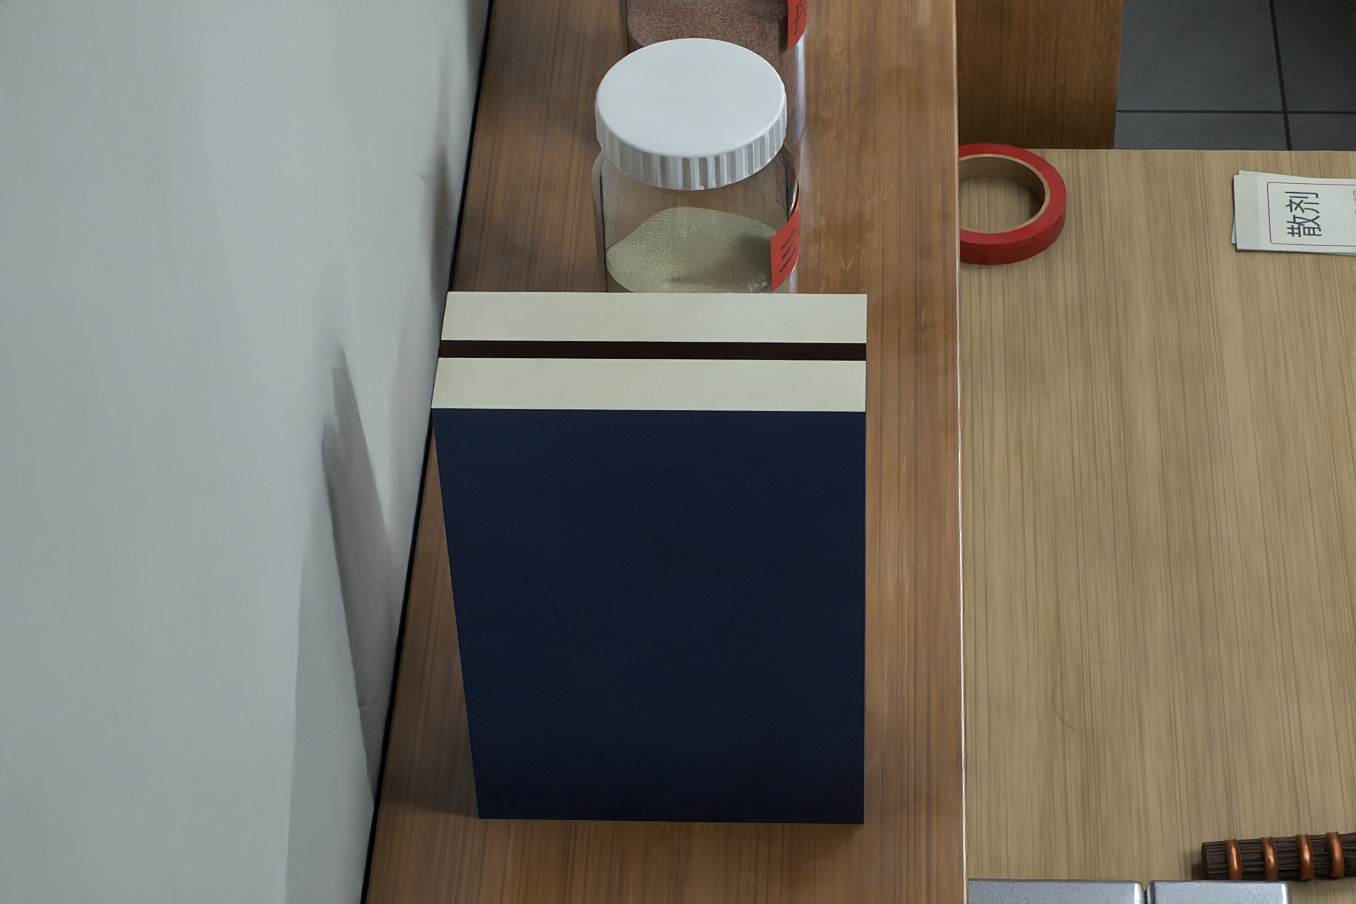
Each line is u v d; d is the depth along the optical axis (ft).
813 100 4.754
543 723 3.752
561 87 4.792
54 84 2.375
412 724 3.970
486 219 4.597
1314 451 7.085
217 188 2.960
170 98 2.762
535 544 3.561
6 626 2.258
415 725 3.969
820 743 3.754
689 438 3.447
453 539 3.561
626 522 3.533
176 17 2.781
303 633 3.419
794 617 3.619
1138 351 7.315
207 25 2.909
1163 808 6.430
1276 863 6.253
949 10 4.888
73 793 2.449
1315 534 6.918
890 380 4.352
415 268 4.208
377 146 3.886
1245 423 7.150
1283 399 7.197
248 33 3.096
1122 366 7.284
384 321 3.953
